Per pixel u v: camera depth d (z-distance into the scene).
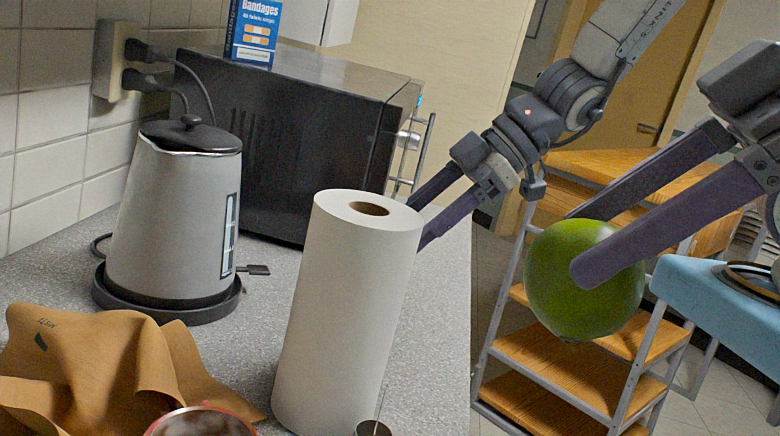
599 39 0.707
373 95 1.043
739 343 0.649
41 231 0.935
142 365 0.596
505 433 2.346
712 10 3.416
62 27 0.865
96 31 0.939
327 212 0.605
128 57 0.962
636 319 2.349
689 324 2.359
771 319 0.628
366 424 0.657
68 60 0.893
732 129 0.396
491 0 2.164
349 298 0.612
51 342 0.630
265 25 1.064
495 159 0.725
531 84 4.293
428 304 1.018
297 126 1.040
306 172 1.058
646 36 0.710
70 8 0.871
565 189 2.151
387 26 2.231
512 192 4.406
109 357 0.626
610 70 0.718
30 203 0.893
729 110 0.353
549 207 2.193
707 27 3.432
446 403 0.774
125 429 0.598
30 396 0.589
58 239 0.953
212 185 0.779
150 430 0.486
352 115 1.023
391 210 0.653
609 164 2.213
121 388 0.619
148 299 0.790
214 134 0.810
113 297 0.790
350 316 0.618
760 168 0.324
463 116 2.274
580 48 0.726
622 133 3.925
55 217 0.958
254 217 1.092
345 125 1.029
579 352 2.501
